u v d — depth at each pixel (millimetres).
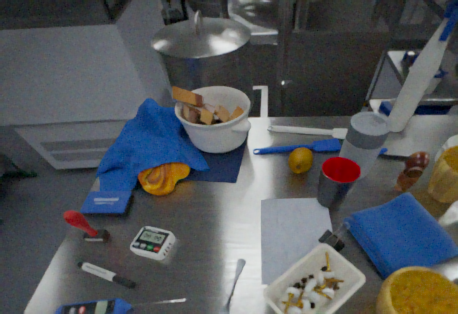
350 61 1180
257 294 402
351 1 1281
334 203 471
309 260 394
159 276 424
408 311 298
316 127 640
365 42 1110
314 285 369
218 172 553
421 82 509
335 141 592
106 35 1111
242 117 511
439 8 1168
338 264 392
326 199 468
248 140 618
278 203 504
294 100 1356
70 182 1835
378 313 351
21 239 1568
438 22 2574
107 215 494
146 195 526
